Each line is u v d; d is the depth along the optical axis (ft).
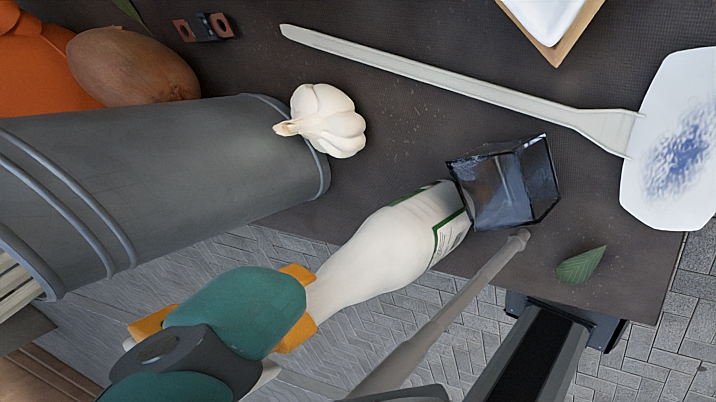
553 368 3.115
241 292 0.260
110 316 11.742
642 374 5.173
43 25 1.055
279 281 0.282
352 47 0.840
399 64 0.829
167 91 0.953
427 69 0.815
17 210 0.593
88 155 0.671
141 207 0.728
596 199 0.902
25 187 0.602
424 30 0.784
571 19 0.559
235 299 0.255
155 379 0.206
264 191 0.950
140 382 0.202
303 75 0.948
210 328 0.238
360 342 7.313
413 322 6.229
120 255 0.731
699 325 4.295
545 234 1.018
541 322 3.515
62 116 0.690
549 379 3.013
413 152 0.988
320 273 0.713
